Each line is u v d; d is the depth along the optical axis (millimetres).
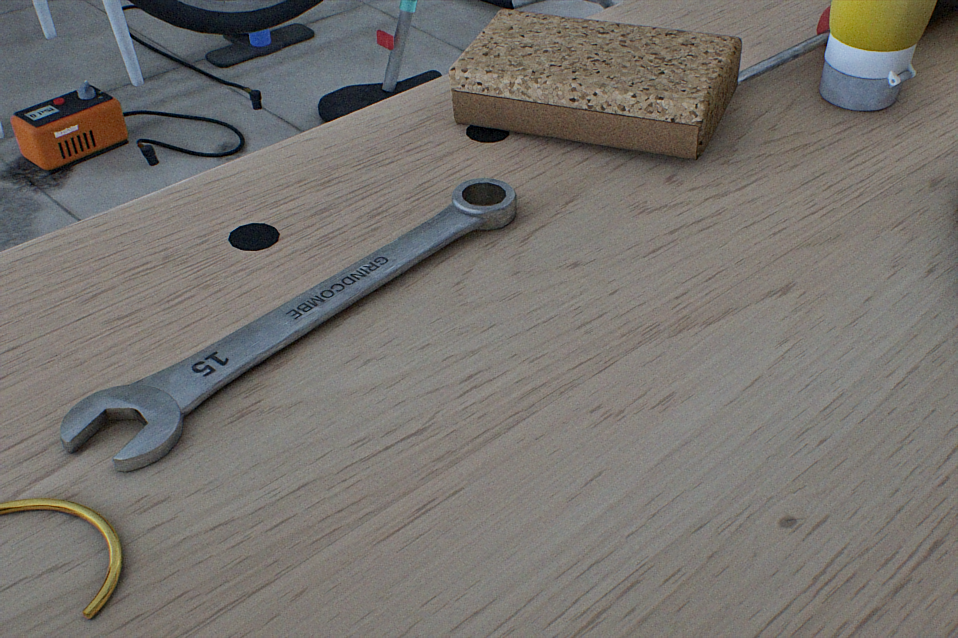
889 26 486
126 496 341
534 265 431
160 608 311
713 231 449
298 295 407
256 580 318
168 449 354
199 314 406
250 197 464
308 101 2282
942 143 501
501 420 367
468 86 493
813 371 387
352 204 461
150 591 315
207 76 2348
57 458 353
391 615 310
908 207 463
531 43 504
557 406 372
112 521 334
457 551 327
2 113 2224
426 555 325
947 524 337
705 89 466
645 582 319
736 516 338
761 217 457
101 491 343
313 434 362
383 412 369
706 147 497
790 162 488
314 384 379
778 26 587
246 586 317
